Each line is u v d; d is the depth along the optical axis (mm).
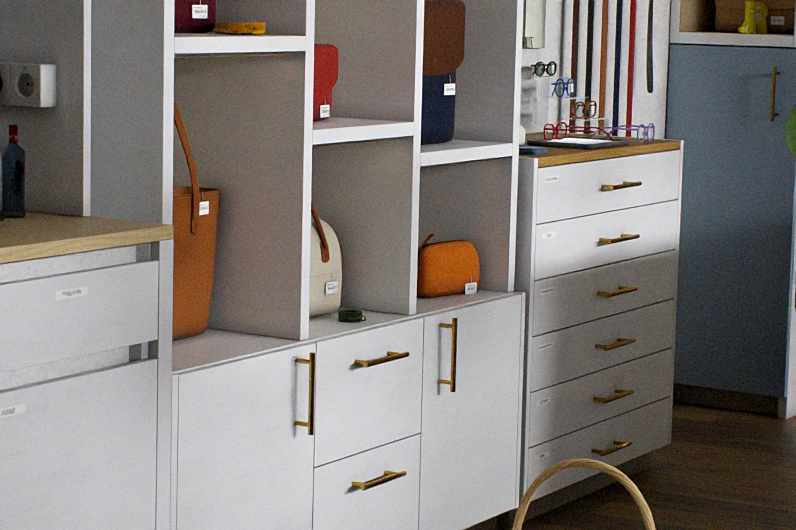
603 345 5377
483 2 4981
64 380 3275
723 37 6562
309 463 4280
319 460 4311
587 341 5346
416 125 4585
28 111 3598
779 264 6534
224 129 4317
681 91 6654
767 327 6575
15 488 3200
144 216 3862
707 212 6645
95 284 3319
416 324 4601
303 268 4252
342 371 4357
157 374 3479
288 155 4238
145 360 3455
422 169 5114
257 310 4316
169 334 3495
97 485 3368
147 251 3462
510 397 5011
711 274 6658
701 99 6620
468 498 4874
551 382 5191
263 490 4145
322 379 4294
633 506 5424
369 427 4469
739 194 6582
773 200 6525
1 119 3632
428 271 4870
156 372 3474
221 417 4002
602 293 5362
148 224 3474
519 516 3973
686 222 6687
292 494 4236
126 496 3435
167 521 3536
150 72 3823
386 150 4621
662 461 5952
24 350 3189
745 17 6580
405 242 4617
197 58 4337
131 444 3434
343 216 4698
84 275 3294
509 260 5010
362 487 4395
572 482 5341
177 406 3879
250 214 4302
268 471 4155
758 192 6548
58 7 3541
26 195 3619
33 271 3261
